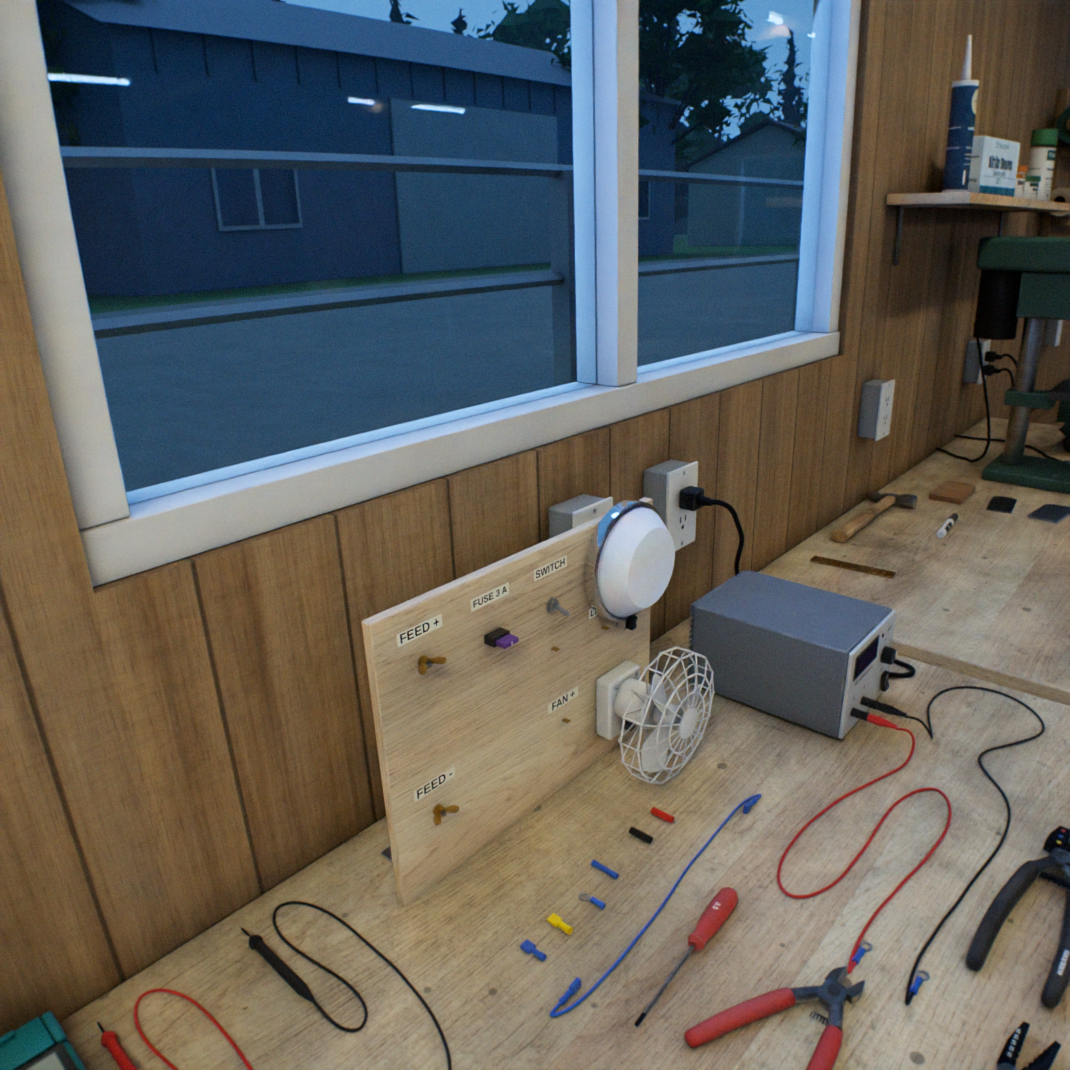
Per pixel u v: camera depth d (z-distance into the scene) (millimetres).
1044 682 1074
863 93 1396
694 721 882
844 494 1722
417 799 731
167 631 645
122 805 645
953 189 1582
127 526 613
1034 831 808
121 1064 590
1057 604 1291
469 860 807
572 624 855
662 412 1120
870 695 1018
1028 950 671
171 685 658
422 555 839
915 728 989
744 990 653
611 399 1042
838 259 1488
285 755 761
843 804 864
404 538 816
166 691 655
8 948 595
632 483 1102
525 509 946
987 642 1184
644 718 825
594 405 1018
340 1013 644
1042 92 2342
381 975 679
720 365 1232
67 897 624
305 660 755
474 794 792
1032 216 2526
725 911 716
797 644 968
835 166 1425
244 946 710
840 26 1348
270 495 702
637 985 662
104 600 601
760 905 738
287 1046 616
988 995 633
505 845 826
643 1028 624
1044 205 1936
